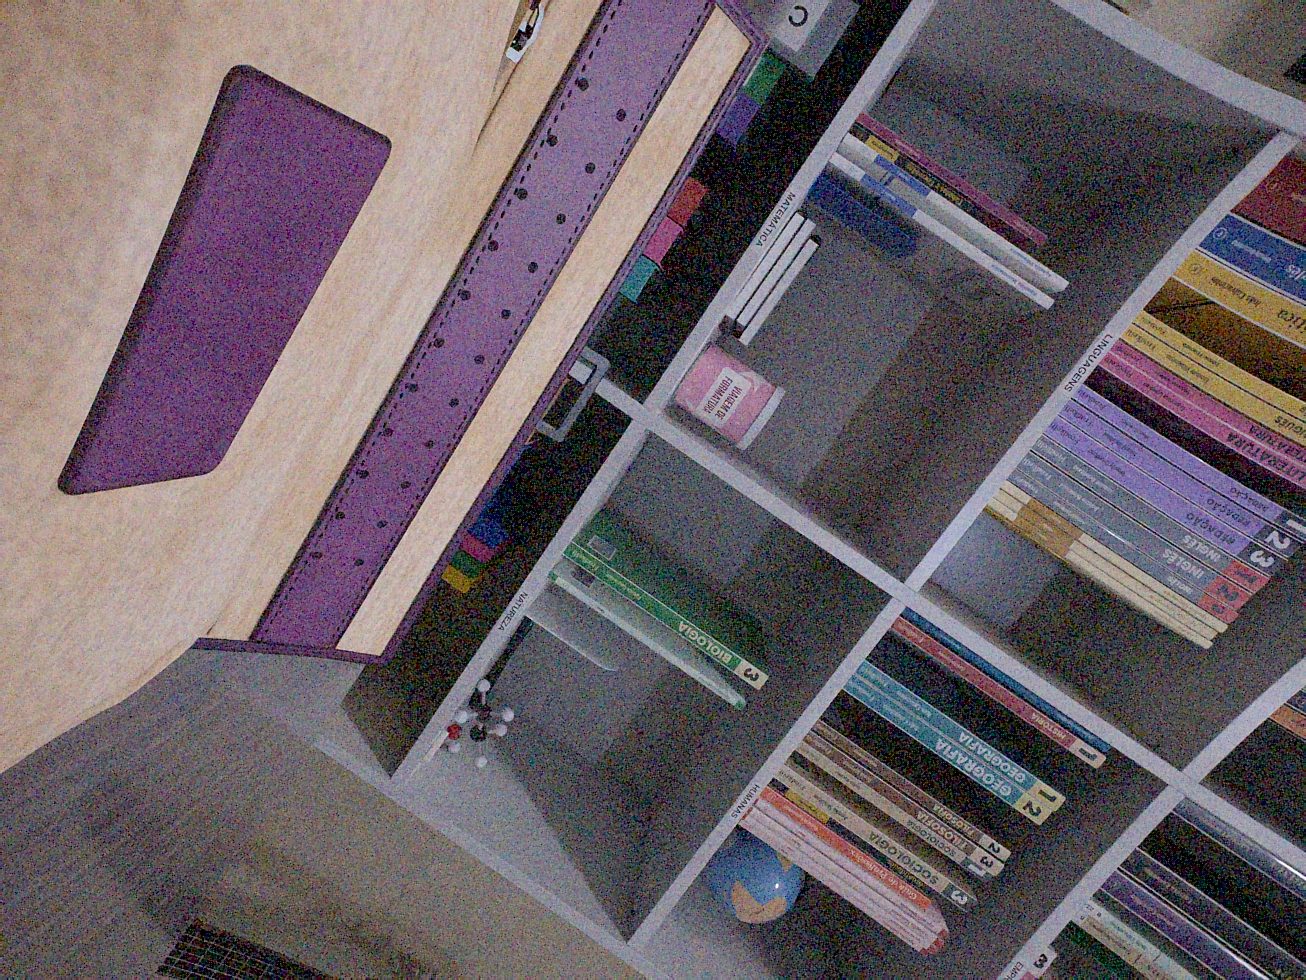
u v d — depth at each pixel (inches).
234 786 18.71
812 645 39.72
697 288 44.81
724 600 42.87
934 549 33.52
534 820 41.27
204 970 44.64
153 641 7.35
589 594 36.79
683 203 33.23
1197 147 33.02
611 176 9.25
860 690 35.63
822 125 42.98
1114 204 40.19
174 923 23.08
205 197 4.61
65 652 6.25
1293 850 33.78
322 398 7.30
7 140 4.35
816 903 49.17
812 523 33.88
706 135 9.61
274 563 9.95
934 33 36.28
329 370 7.09
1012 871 38.53
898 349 44.16
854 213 35.14
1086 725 33.89
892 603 34.01
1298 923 40.81
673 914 41.44
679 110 9.28
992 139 41.75
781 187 43.62
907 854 36.37
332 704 23.20
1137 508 33.40
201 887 23.07
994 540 45.06
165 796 14.54
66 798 10.95
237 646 10.34
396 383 9.33
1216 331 34.31
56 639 6.03
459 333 9.39
